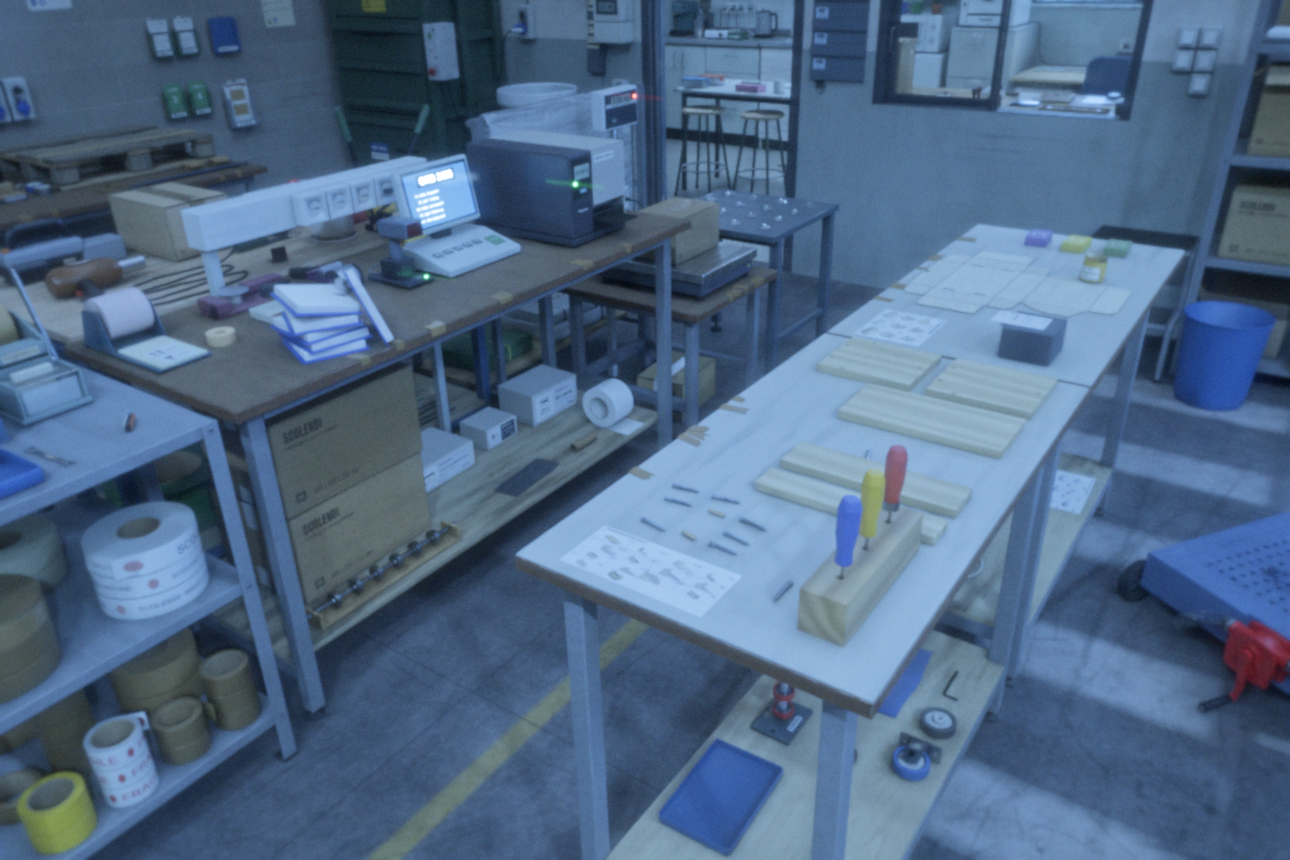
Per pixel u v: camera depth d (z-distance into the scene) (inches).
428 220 110.45
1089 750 90.70
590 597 57.70
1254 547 107.05
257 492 85.14
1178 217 171.01
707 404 159.10
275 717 89.37
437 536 109.45
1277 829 82.59
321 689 95.96
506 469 126.72
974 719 84.78
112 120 205.77
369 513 105.87
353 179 113.66
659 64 223.28
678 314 136.57
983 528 61.69
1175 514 126.19
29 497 66.82
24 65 190.24
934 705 86.38
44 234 200.26
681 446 72.59
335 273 102.05
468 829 84.34
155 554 77.23
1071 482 120.14
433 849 82.61
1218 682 98.40
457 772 90.11
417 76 226.96
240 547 81.68
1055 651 103.04
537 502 132.77
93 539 78.60
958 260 110.90
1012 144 182.17
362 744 93.58
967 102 186.57
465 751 92.40
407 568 106.71
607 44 223.49
